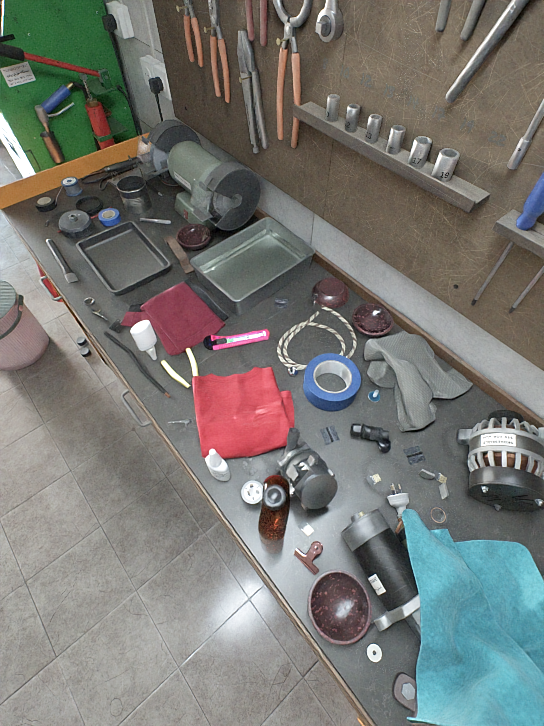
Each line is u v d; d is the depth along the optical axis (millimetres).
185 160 1046
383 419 808
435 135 608
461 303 745
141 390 846
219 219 1056
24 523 1496
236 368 879
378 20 580
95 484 1580
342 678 574
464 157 592
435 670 551
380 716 550
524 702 476
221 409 810
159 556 1433
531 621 589
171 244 1086
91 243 1097
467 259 683
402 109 626
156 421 806
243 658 1265
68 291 1012
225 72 889
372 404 828
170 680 1234
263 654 1271
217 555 1435
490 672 516
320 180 863
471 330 809
